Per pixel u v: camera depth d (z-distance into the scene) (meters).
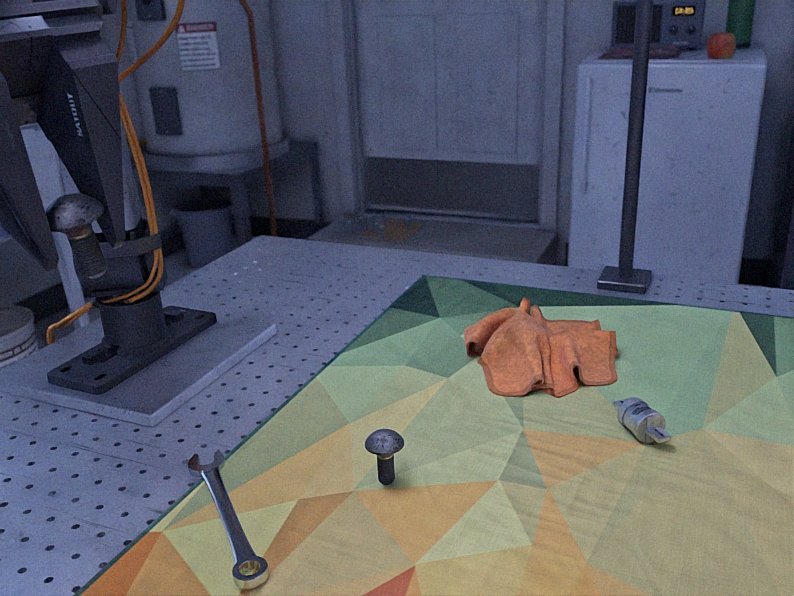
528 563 0.533
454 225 3.120
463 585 0.516
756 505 0.580
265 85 2.911
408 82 3.080
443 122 3.088
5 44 0.368
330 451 0.670
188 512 0.601
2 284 2.610
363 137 3.248
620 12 2.392
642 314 0.908
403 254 1.143
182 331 0.863
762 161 2.641
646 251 2.329
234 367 0.828
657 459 0.639
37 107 0.425
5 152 0.364
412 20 2.983
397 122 3.161
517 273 1.051
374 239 2.995
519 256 2.746
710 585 0.507
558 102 2.818
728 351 0.812
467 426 0.698
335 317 0.939
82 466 0.667
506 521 0.575
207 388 0.787
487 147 3.052
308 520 0.586
